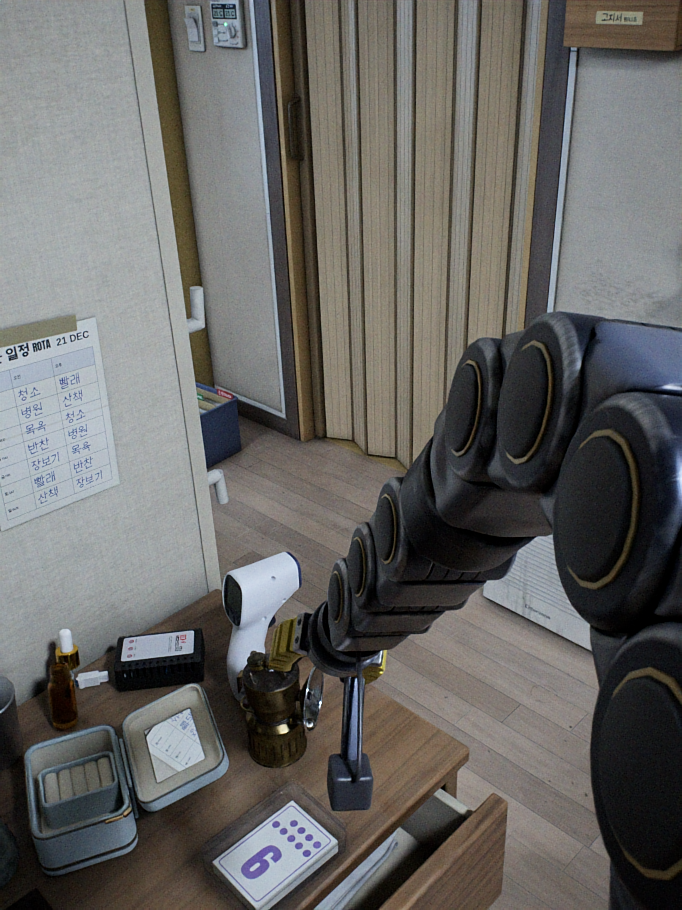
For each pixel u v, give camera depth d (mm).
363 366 2853
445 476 327
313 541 2596
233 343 3199
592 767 186
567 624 2153
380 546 397
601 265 2087
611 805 172
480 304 2461
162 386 948
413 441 2835
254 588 856
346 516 2705
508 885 1634
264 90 2609
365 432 2970
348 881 876
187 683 950
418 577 391
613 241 2044
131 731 839
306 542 2593
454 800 858
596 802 183
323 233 2772
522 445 239
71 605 957
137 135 835
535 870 1658
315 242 2799
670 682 160
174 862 768
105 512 949
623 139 1941
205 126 2858
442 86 2306
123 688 943
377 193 2574
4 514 861
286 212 2744
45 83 759
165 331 928
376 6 2342
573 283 2155
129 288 881
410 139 2403
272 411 3181
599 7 1792
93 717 918
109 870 765
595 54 1913
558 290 2190
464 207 2373
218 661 980
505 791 1811
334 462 2998
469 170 2312
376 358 2827
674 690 159
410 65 2318
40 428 858
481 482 302
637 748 164
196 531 1053
